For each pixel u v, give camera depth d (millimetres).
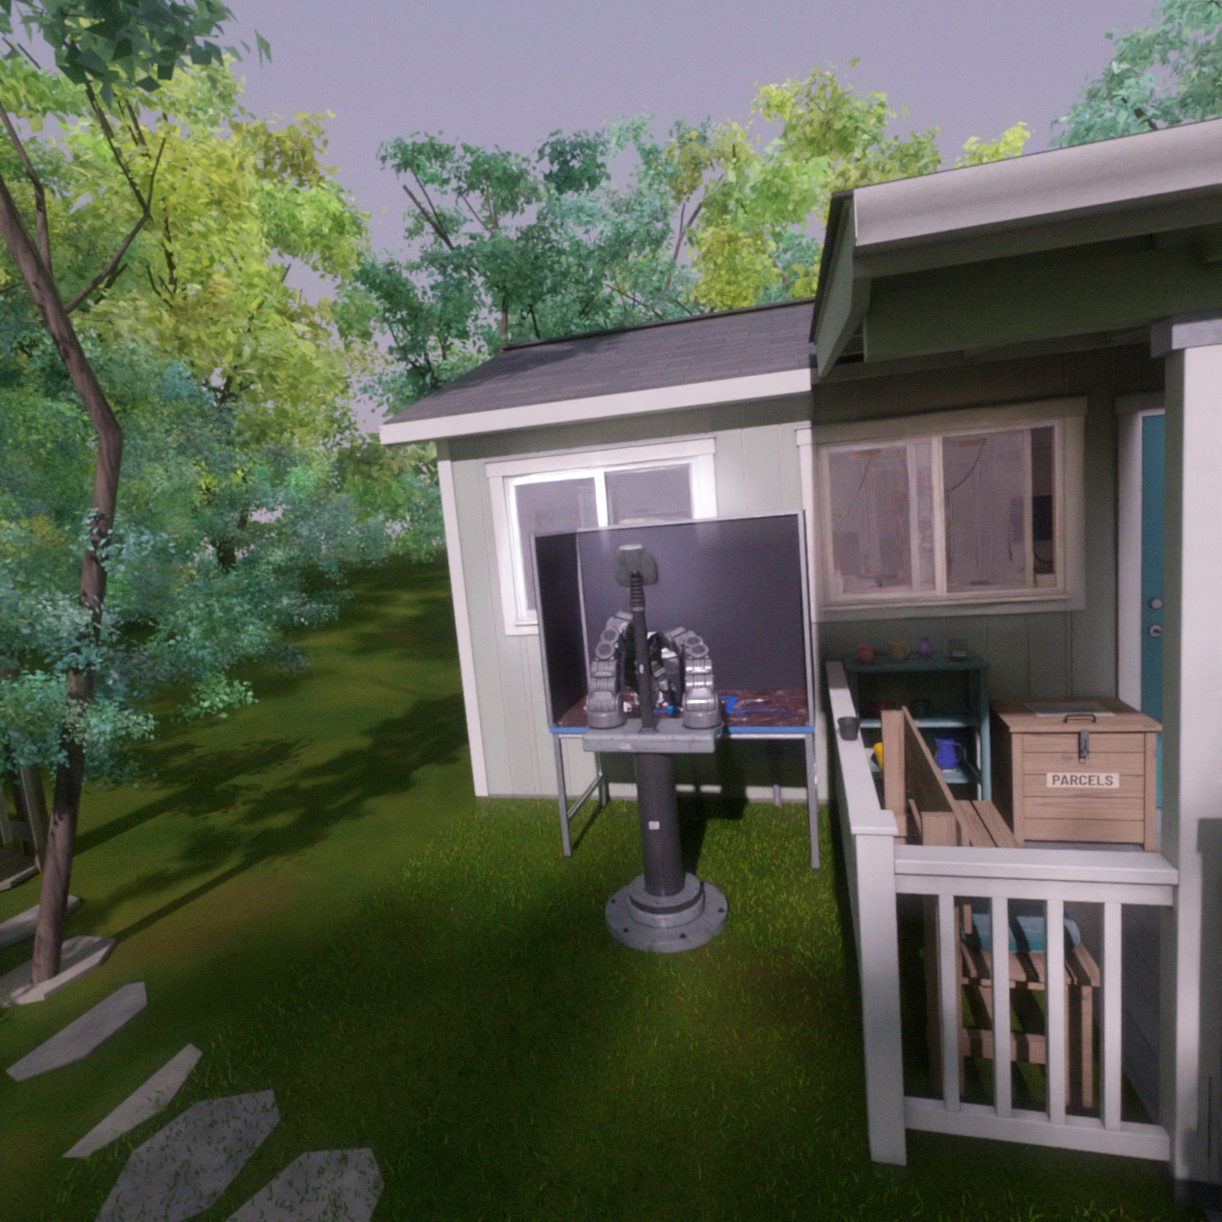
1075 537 3683
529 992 2740
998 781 3775
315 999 2810
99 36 3779
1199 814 1610
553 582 3874
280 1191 1982
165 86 11095
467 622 4608
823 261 1971
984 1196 1800
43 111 12263
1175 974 1680
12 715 2709
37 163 16122
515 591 4516
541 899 3410
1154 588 3644
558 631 3911
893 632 3983
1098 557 3682
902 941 2853
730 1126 2068
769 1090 2183
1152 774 3316
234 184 12857
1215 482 1514
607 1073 2290
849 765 2457
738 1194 1853
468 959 2985
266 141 12158
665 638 3328
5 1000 2860
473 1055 2430
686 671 3070
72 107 12605
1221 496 1515
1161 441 3547
